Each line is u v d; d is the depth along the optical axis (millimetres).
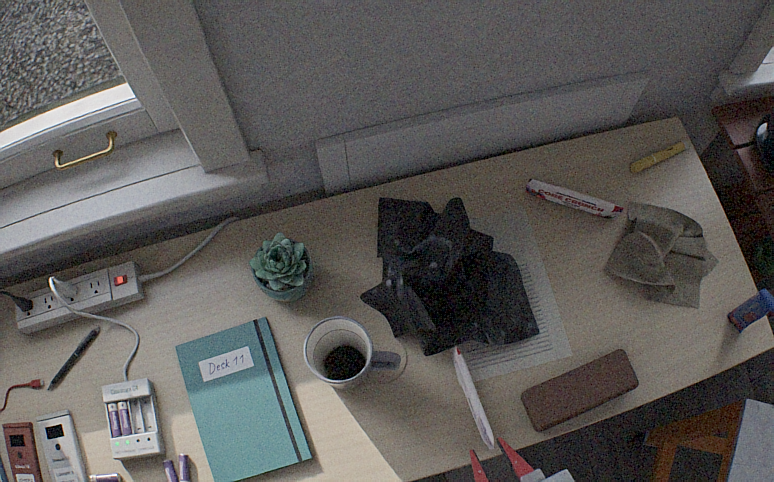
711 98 1083
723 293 936
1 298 903
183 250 944
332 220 967
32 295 874
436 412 865
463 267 892
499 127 961
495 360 893
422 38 741
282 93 762
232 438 831
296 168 939
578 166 1011
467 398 848
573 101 945
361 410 863
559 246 959
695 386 1613
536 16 755
